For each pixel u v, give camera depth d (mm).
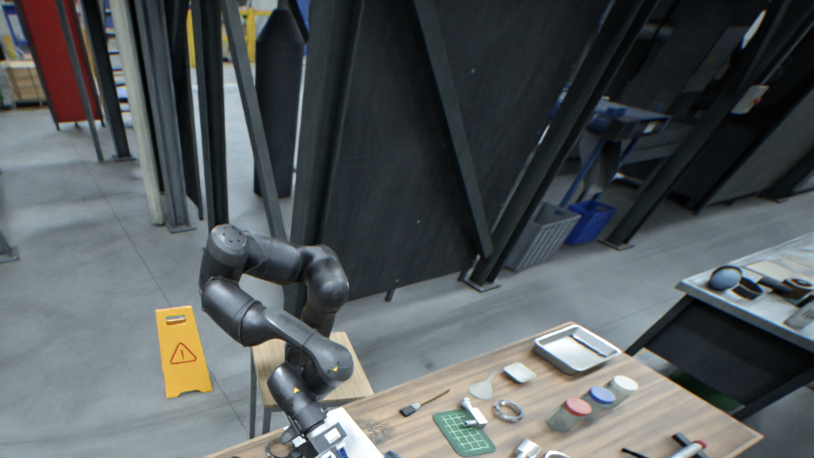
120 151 5190
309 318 1106
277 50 3490
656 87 3985
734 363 1715
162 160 3429
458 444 1061
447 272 3223
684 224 4429
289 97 3783
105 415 2275
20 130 5930
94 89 5837
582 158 3646
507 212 2932
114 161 5160
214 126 2831
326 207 2069
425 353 2751
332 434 854
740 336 1670
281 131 3988
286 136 4043
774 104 4113
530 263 3604
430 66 1790
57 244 3612
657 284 3508
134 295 3104
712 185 4487
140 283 3223
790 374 1583
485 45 1940
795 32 2754
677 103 3972
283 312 830
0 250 3394
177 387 2345
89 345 2683
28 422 2221
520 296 3294
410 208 2519
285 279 988
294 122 3998
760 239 4230
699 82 3876
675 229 4328
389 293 3100
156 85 3034
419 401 1167
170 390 2345
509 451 1055
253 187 4599
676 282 3544
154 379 2486
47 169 4880
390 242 2668
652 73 3976
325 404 1234
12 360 2557
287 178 4398
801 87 3930
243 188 4687
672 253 3931
